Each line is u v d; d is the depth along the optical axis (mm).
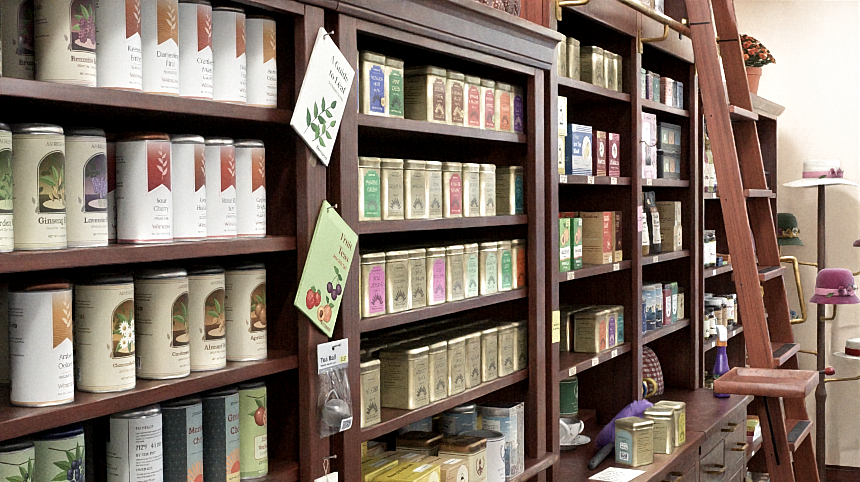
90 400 1327
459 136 2240
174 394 1457
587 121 3347
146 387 1418
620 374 3331
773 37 6068
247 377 1600
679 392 3904
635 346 3295
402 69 2049
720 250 4871
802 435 3536
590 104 3342
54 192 1286
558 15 2658
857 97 5903
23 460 1245
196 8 1523
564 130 2814
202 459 1535
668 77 3973
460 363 2267
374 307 1956
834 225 5972
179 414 1501
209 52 1543
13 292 1286
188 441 1508
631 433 2831
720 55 3908
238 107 1578
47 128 1279
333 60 1749
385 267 2005
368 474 2037
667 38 3575
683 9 3944
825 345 6010
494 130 2394
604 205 3334
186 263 1675
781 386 3109
